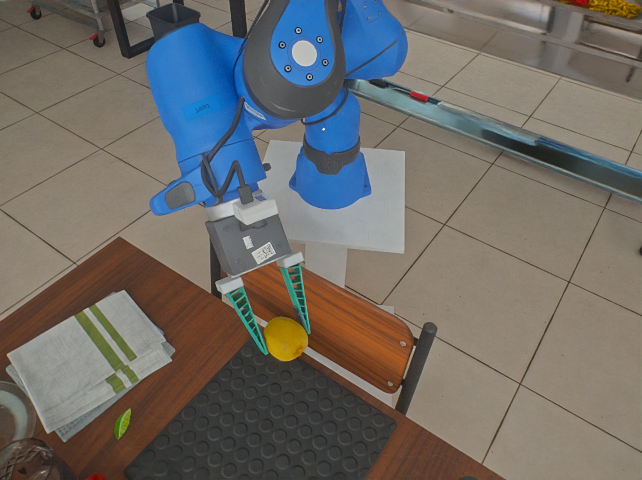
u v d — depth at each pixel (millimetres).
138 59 3054
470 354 1681
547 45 1747
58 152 2391
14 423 721
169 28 2752
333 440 711
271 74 459
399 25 870
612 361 1676
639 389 1608
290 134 2544
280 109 482
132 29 3342
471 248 2022
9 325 835
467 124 2460
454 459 701
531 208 2200
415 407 1546
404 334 775
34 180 2245
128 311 842
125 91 2792
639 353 1701
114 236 2017
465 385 1602
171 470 677
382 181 1169
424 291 1863
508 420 1524
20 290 1818
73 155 2378
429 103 2587
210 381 769
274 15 462
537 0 1691
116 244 968
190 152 527
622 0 1719
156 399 751
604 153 2500
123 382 759
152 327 824
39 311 856
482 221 2134
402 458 700
